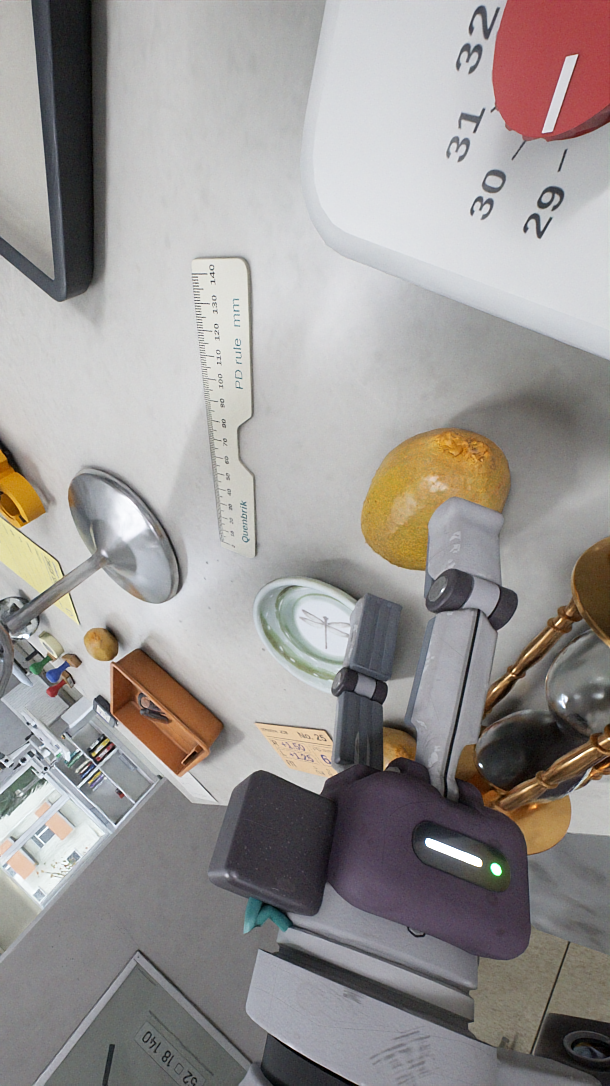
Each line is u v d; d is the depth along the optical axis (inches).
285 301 6.65
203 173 6.24
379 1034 2.71
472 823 3.21
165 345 8.66
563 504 6.02
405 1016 2.74
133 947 48.95
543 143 2.93
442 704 3.79
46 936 47.04
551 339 5.03
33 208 8.29
